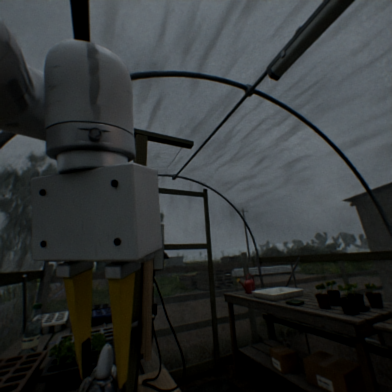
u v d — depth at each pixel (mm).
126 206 158
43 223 183
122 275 165
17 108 197
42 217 184
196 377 2108
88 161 167
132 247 155
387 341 1031
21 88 184
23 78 181
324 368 1435
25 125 212
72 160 166
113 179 163
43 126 219
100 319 1384
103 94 171
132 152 194
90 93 165
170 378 681
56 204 180
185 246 2503
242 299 2063
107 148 172
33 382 715
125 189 160
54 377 644
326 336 1904
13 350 1013
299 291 1967
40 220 184
